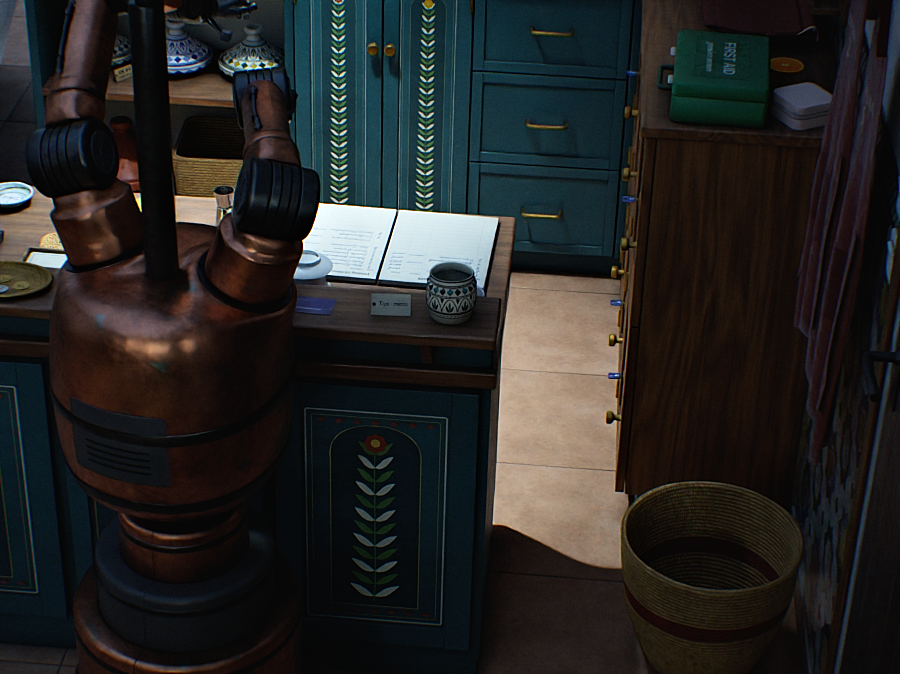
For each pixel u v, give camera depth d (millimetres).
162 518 3055
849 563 3389
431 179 5156
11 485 3738
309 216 2880
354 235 3883
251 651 3241
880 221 3355
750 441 4217
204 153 5562
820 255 3641
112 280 2974
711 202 3920
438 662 3896
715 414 4188
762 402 4161
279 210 2865
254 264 2909
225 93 5190
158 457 2962
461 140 5080
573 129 5039
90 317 2910
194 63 5237
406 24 4929
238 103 3130
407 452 3607
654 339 4103
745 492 3976
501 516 4379
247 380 2964
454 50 4954
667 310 4063
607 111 5003
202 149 5553
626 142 5037
